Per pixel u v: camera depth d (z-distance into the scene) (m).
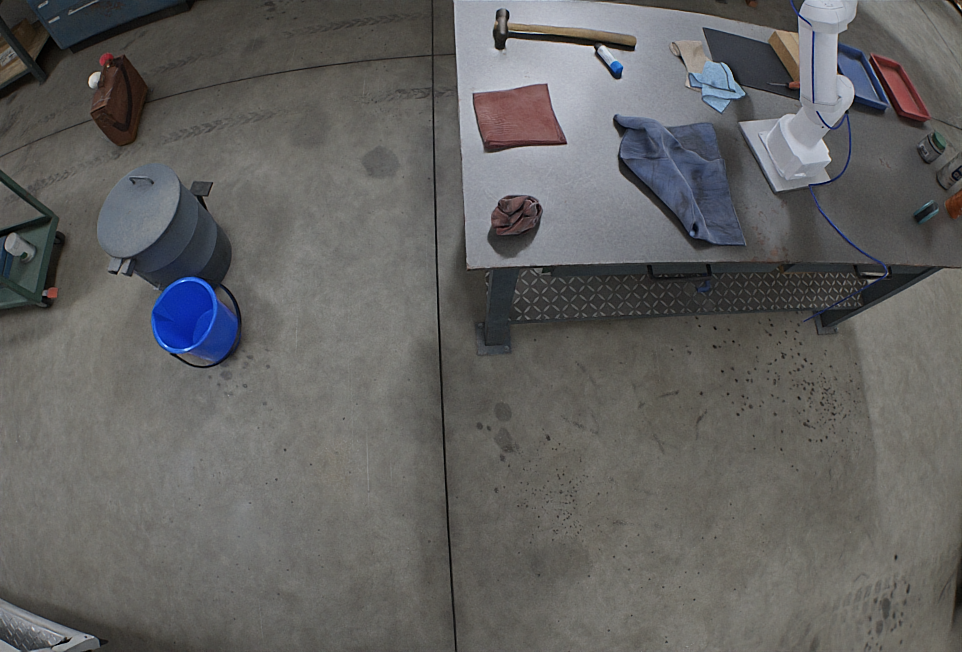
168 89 2.157
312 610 1.555
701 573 1.597
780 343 1.824
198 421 1.722
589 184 1.016
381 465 1.696
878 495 1.653
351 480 1.681
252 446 1.703
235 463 1.685
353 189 1.975
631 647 1.529
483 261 0.967
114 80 1.818
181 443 1.698
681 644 1.526
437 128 2.057
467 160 1.028
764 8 2.394
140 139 2.071
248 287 1.862
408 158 2.014
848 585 1.556
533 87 1.070
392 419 1.739
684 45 1.121
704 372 1.792
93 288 1.860
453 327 1.827
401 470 1.693
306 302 1.847
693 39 1.154
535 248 0.976
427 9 2.273
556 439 1.726
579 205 1.002
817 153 0.959
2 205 2.001
